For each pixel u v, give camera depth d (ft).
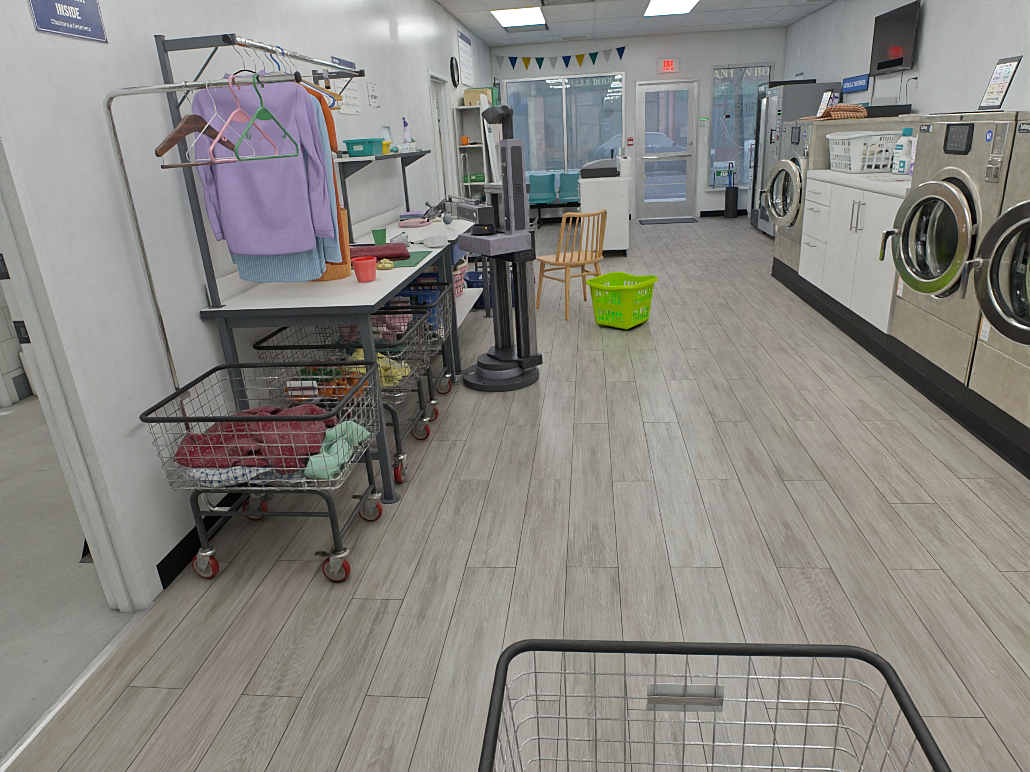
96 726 5.763
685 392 12.350
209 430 7.804
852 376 12.632
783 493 8.800
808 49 29.342
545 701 5.784
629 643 3.324
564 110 34.817
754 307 17.757
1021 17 14.762
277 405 10.470
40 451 11.455
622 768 5.122
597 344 15.440
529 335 13.063
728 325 16.302
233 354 8.660
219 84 6.326
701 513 8.464
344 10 13.613
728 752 5.197
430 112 21.002
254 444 7.286
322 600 7.253
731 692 5.754
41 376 6.306
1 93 5.541
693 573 7.334
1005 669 5.783
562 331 16.617
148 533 7.352
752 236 28.916
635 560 7.619
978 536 7.641
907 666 5.895
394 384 9.916
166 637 6.813
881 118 16.896
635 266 23.978
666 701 3.397
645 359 14.246
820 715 5.467
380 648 6.510
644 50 33.370
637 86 33.976
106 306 6.769
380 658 6.395
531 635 6.567
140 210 7.309
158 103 7.633
